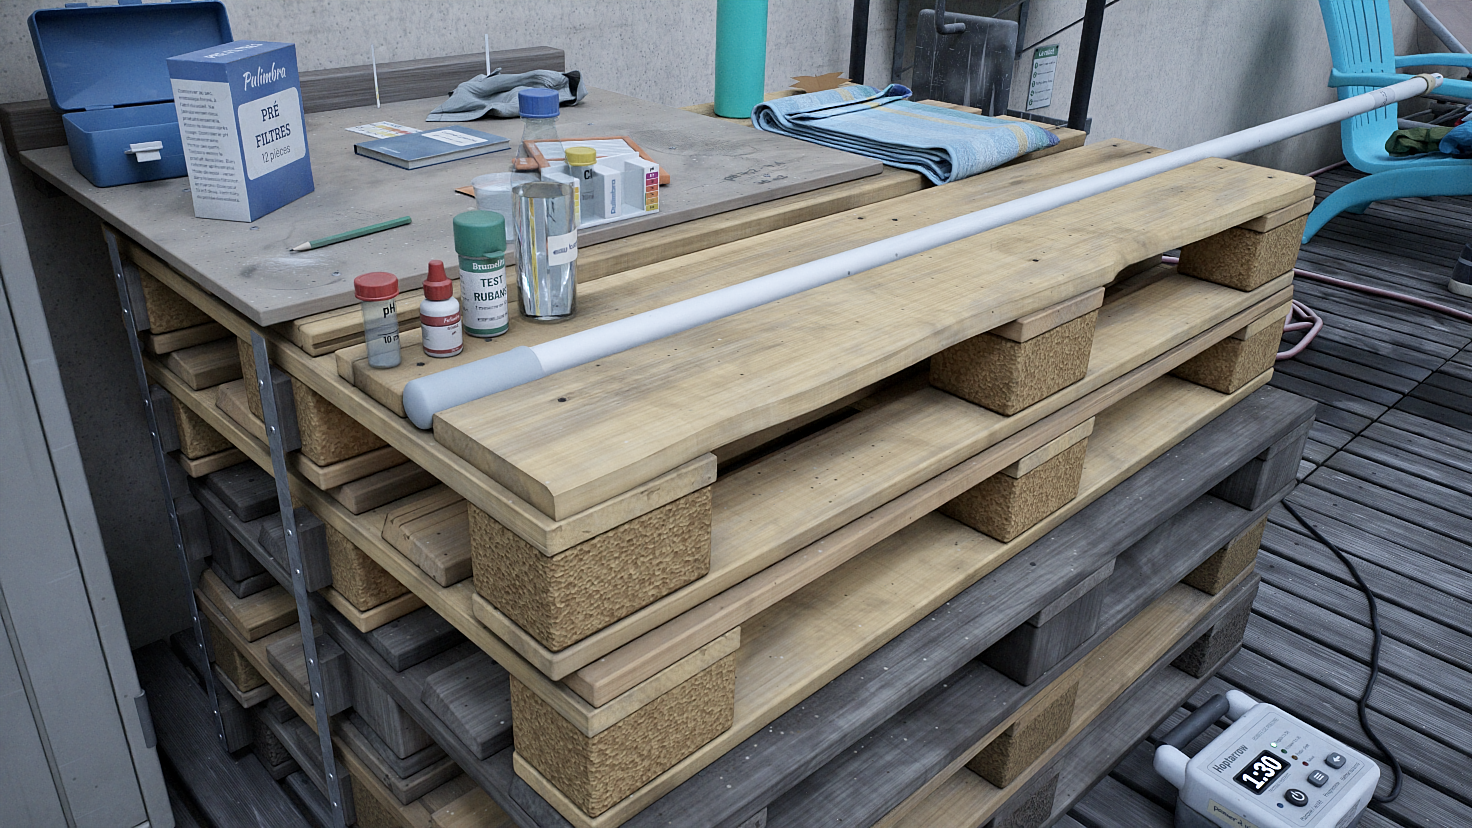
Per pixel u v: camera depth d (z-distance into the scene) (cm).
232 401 111.2
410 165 128.4
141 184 120.1
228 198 108.8
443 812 102.3
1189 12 328.7
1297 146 424.4
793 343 91.0
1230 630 165.3
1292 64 394.4
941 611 107.6
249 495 122.4
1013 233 119.1
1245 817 130.3
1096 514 124.4
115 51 128.1
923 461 99.5
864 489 94.8
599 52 189.1
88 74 126.7
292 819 138.0
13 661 110.1
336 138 140.6
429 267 84.0
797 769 89.1
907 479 97.8
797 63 222.8
